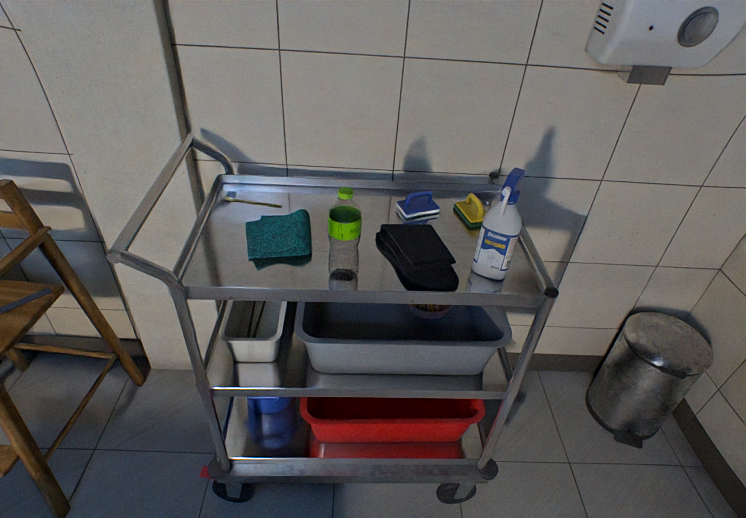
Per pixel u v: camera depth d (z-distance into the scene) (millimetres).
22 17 1047
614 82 1192
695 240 1507
